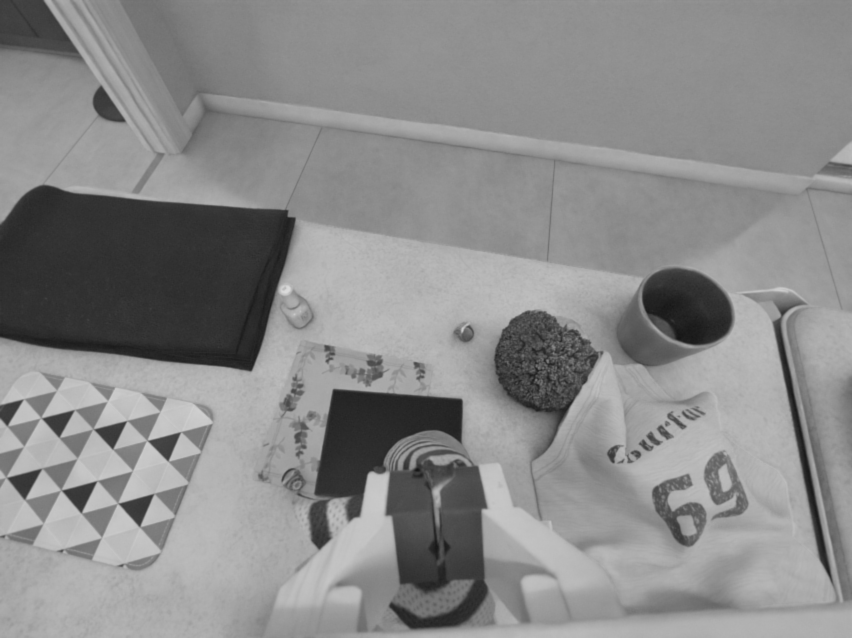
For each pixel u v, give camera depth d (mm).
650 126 1415
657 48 1207
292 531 464
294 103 1618
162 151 1605
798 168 1437
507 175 1562
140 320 558
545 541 75
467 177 1557
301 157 1602
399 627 225
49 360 554
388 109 1560
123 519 467
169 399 529
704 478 393
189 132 1634
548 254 1401
